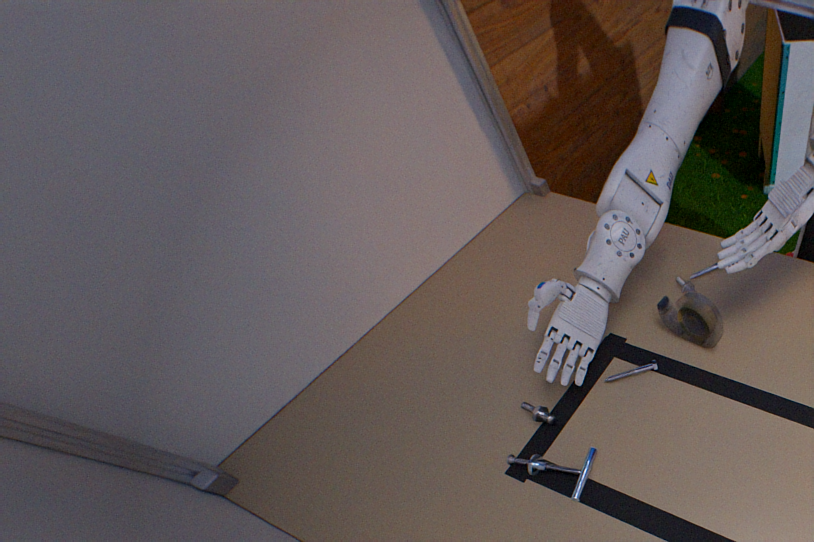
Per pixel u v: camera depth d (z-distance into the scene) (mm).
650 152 532
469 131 694
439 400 591
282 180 503
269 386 565
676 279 684
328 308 596
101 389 433
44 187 364
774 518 498
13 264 363
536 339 645
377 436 563
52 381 403
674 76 520
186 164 431
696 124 563
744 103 2515
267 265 518
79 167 376
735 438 553
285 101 482
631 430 561
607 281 539
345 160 553
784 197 487
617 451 546
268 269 521
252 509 513
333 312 604
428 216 681
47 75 347
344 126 540
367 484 528
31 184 358
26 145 350
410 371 617
